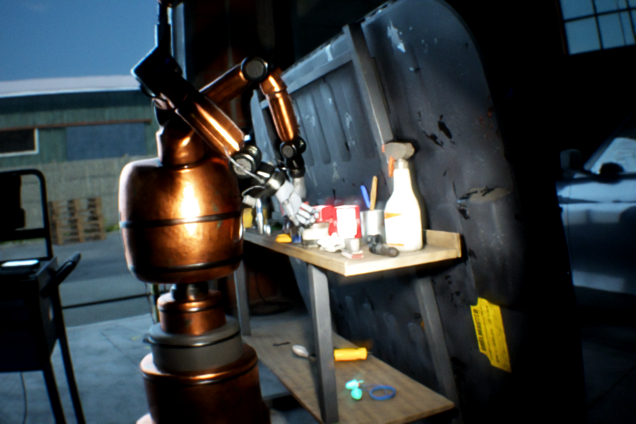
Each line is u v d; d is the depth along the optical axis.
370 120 1.523
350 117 1.767
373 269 1.210
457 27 1.134
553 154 6.631
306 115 2.116
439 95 1.282
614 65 5.734
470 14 1.115
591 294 2.832
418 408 1.504
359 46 1.474
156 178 1.578
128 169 1.629
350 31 1.465
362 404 1.577
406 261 1.239
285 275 5.008
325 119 1.958
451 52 1.184
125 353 3.462
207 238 1.613
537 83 6.699
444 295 1.554
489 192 1.184
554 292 1.161
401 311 1.863
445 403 1.514
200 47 4.556
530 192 1.131
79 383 2.861
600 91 5.954
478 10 1.120
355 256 1.272
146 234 1.584
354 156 1.832
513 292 1.150
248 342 2.320
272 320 4.163
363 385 1.730
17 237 1.708
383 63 1.471
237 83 1.813
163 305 1.694
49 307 1.592
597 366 2.465
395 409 1.516
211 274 1.642
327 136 1.990
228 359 1.694
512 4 6.826
